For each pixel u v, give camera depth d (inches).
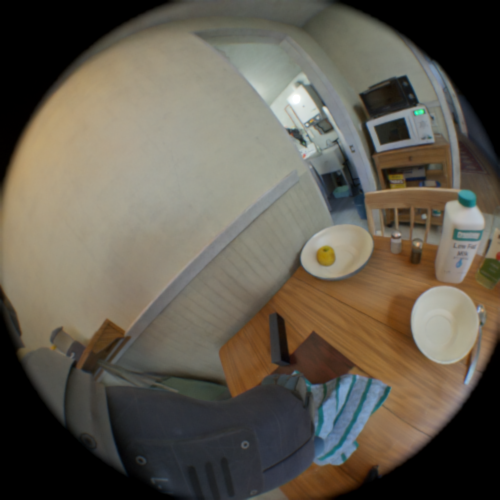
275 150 18.61
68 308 9.03
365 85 20.64
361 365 8.07
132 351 14.40
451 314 4.30
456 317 3.70
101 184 9.97
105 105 6.72
